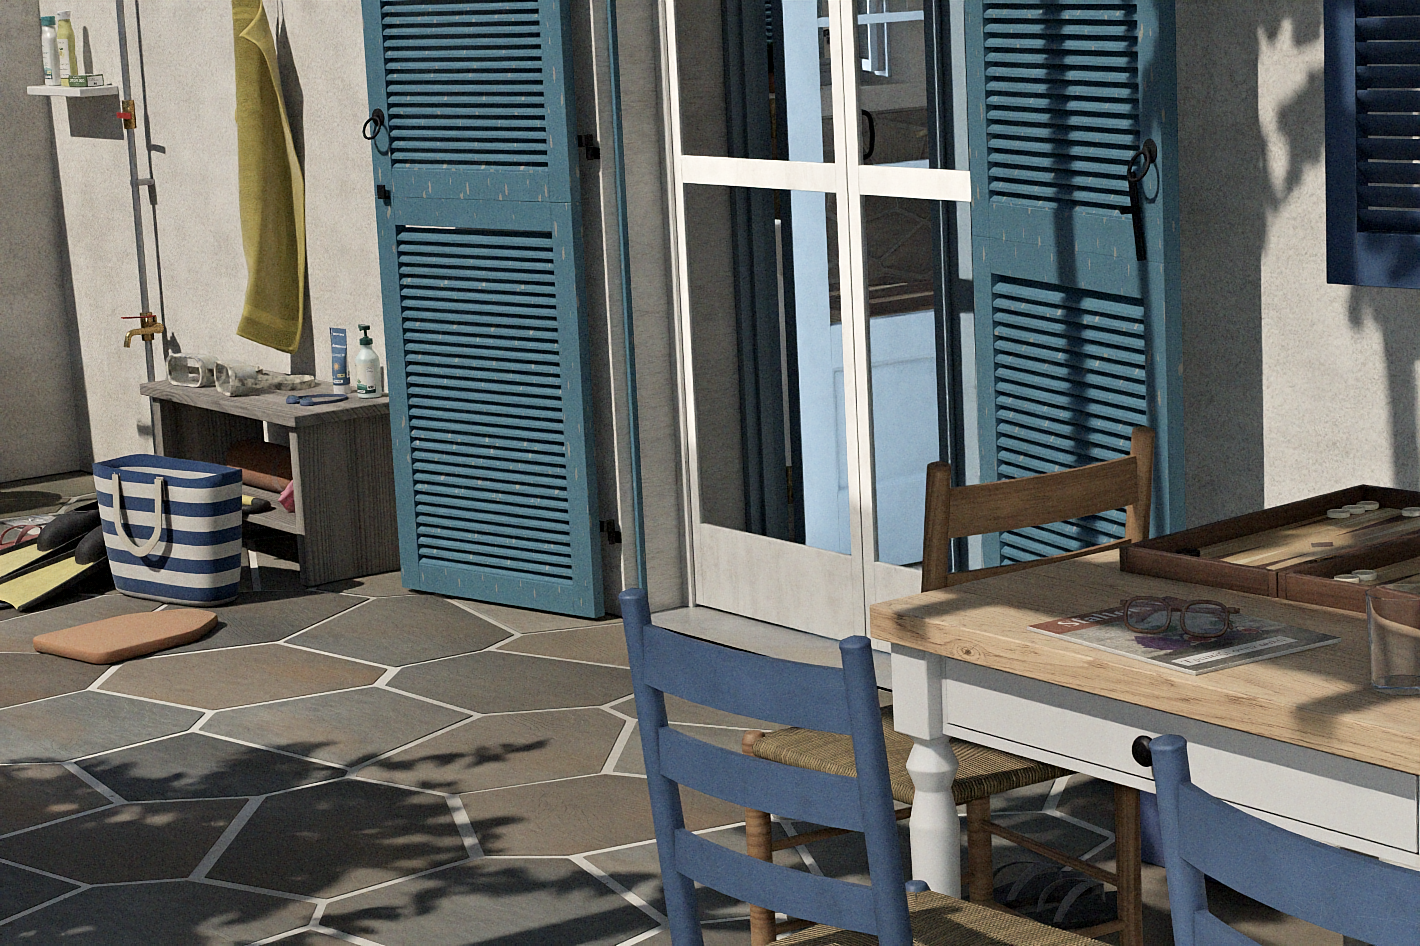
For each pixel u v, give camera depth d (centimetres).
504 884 491.1
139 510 711.2
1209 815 234.4
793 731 406.4
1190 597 344.4
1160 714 317.1
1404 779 290.7
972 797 379.5
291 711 608.4
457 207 679.3
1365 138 465.9
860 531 630.1
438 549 705.5
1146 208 495.3
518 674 629.8
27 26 878.5
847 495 633.1
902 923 284.4
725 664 290.5
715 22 671.4
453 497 699.3
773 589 658.1
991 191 543.0
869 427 622.8
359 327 735.0
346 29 737.5
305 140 762.6
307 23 752.7
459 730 587.7
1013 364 542.4
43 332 893.0
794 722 285.0
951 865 351.3
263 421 804.4
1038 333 535.2
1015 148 532.4
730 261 681.9
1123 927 397.2
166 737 595.0
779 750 399.5
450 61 674.8
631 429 669.5
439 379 694.7
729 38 642.4
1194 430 522.0
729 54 671.7
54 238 891.6
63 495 864.7
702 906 475.2
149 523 710.2
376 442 731.9
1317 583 336.9
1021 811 518.4
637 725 584.4
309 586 727.9
